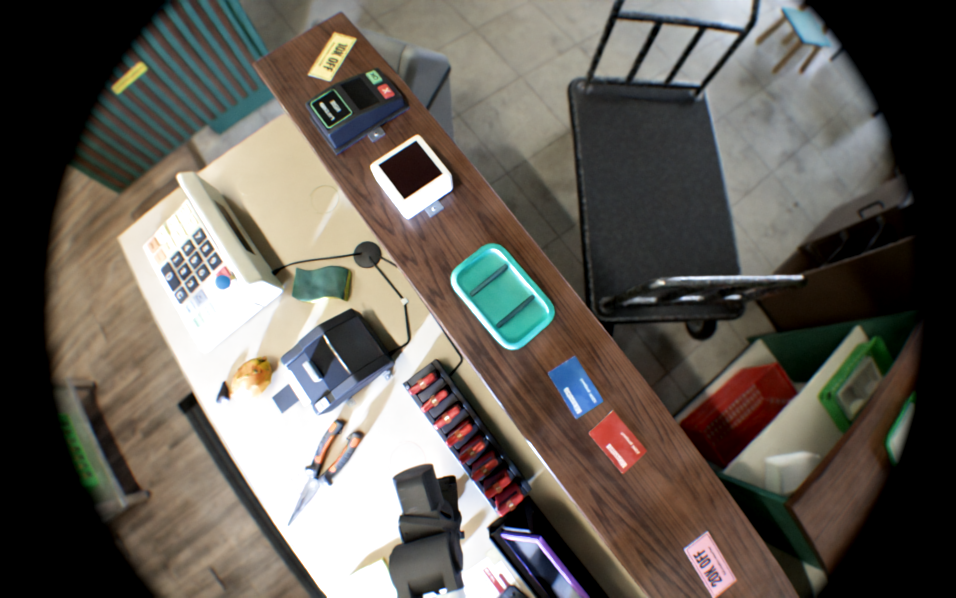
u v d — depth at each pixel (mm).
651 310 1456
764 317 1769
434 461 746
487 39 1971
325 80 694
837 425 1070
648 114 1598
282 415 749
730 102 1966
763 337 1627
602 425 606
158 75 1327
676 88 1574
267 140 847
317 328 682
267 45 1932
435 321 791
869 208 1408
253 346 770
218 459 1575
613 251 1489
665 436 607
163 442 1579
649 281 1091
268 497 722
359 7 1988
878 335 1082
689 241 1508
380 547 715
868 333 1118
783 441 1068
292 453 738
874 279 1132
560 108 1912
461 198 662
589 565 721
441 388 726
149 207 1759
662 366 1714
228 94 1640
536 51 1968
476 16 1997
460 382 772
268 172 833
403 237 647
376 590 689
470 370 777
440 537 424
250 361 718
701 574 570
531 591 654
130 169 1580
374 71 658
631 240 1499
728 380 1610
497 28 1986
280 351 770
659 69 1981
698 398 1598
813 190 1898
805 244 1707
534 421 605
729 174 1888
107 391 1602
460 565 413
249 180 829
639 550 576
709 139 1590
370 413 757
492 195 665
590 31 2006
